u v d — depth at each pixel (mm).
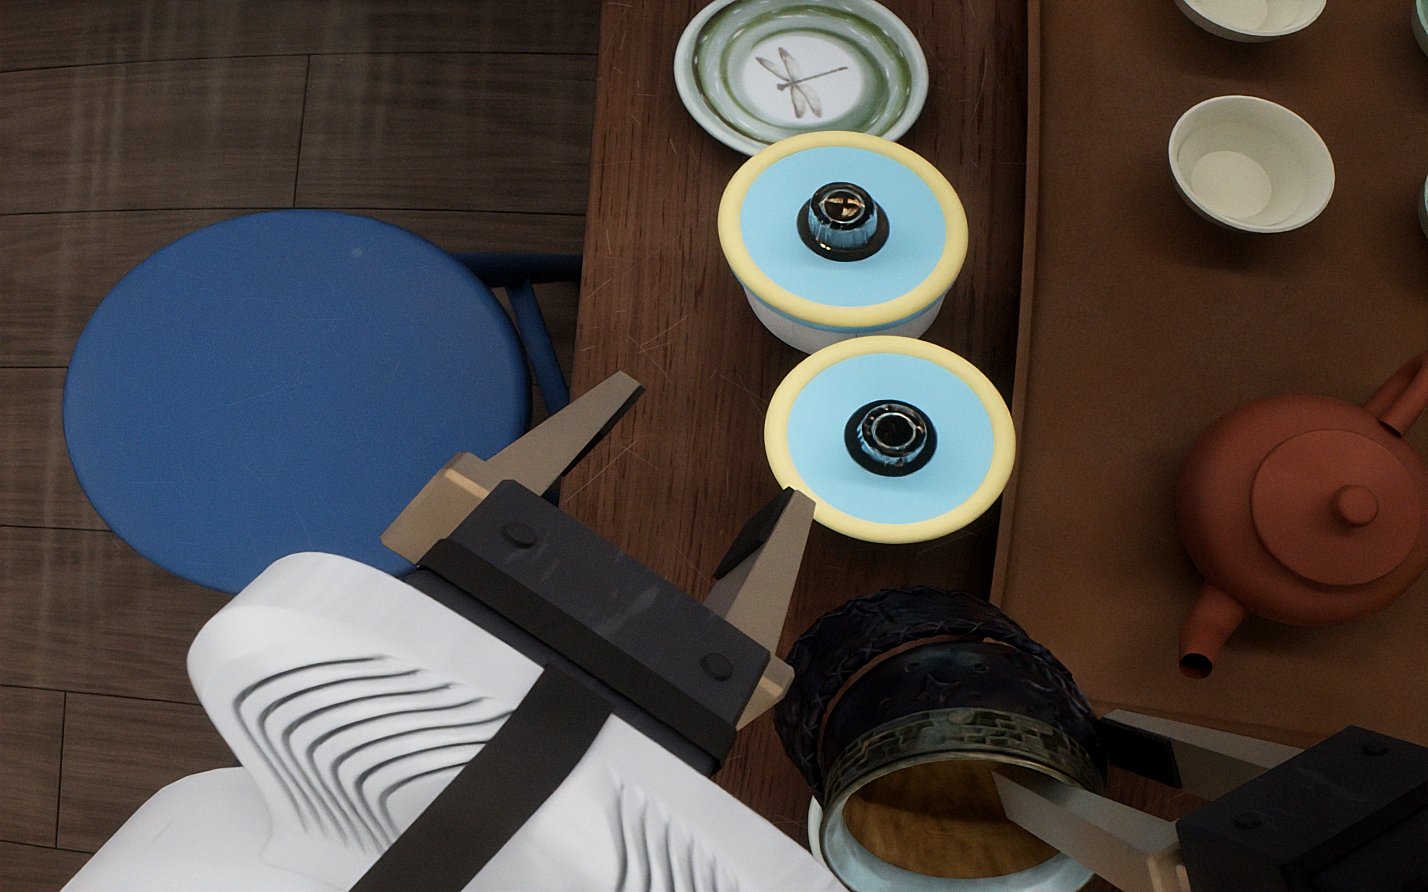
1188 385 513
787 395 460
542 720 179
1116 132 493
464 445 901
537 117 1233
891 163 428
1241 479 461
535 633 260
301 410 929
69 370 966
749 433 579
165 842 216
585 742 180
